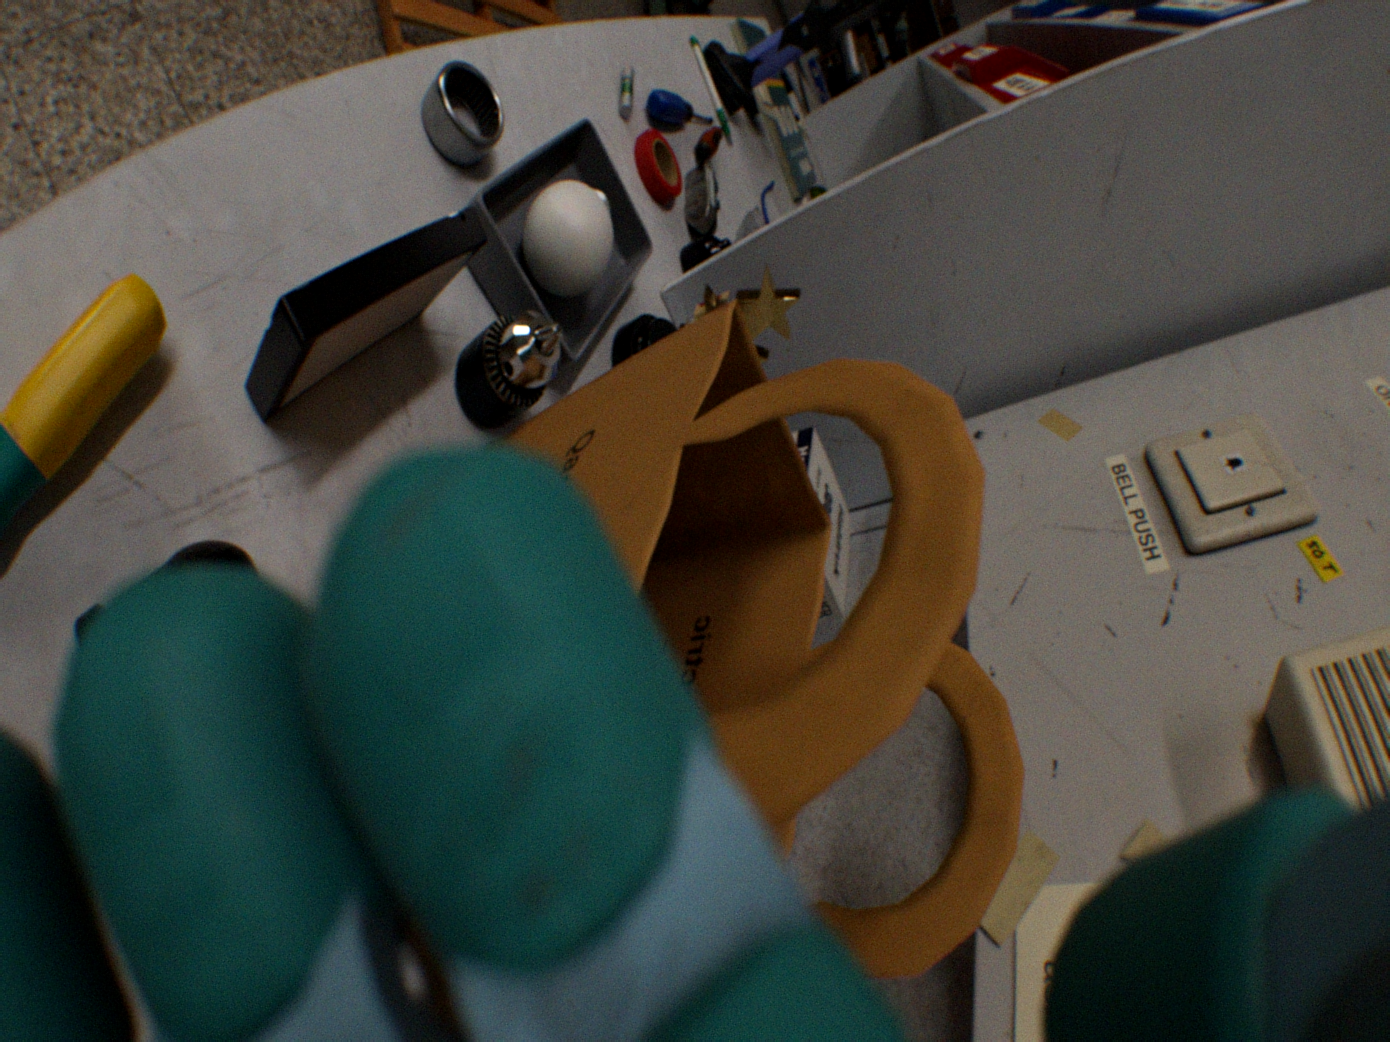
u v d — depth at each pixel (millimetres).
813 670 77
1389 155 185
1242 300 290
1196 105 243
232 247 166
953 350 405
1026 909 179
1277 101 215
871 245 382
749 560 260
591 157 367
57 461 98
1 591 85
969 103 435
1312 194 229
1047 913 174
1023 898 183
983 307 377
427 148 261
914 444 94
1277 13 188
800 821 342
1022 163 312
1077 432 329
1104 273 328
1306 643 161
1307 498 188
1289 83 205
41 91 425
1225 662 185
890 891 278
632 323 387
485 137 272
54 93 446
